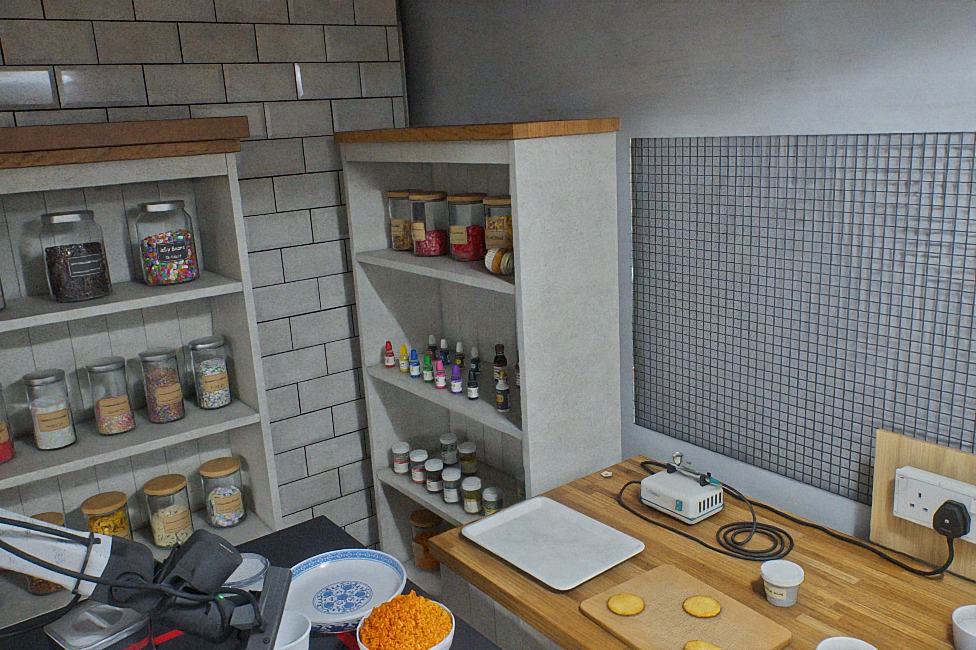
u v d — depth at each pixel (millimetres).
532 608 1381
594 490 1797
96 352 2082
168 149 1829
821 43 1501
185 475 2271
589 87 1989
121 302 1839
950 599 1340
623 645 1272
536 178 1723
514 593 1427
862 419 1576
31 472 1787
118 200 2053
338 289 2468
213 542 1069
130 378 2141
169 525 2085
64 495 2093
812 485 1695
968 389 1420
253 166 2253
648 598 1369
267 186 2286
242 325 2053
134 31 2022
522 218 1719
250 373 2074
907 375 1488
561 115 2084
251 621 1065
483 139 1737
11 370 1975
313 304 2428
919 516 1402
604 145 1822
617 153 1958
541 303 1789
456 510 2223
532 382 1812
